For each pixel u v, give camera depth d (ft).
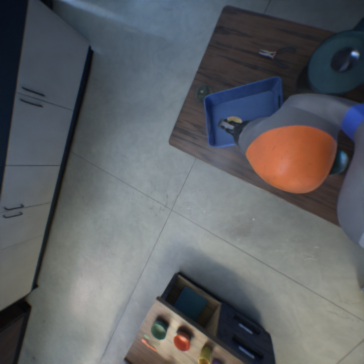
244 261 5.327
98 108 6.182
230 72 2.525
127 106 5.809
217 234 5.473
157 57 5.250
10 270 6.899
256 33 2.355
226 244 5.428
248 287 5.408
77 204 7.197
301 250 4.778
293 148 0.921
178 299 5.797
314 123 0.922
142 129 5.759
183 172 5.527
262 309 5.370
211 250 5.617
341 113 0.856
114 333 7.637
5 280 6.921
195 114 2.771
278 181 0.998
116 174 6.356
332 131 0.940
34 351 9.975
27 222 6.534
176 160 5.542
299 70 2.267
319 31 2.147
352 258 4.431
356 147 0.794
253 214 5.039
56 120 5.673
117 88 5.828
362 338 4.625
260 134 1.088
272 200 4.824
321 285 4.749
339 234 4.443
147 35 5.247
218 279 5.689
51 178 6.522
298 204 2.498
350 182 0.718
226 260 5.506
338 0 3.809
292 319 5.128
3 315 8.429
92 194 6.860
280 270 5.031
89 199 6.948
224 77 2.559
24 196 5.961
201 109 2.730
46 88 5.007
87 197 6.966
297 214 4.679
